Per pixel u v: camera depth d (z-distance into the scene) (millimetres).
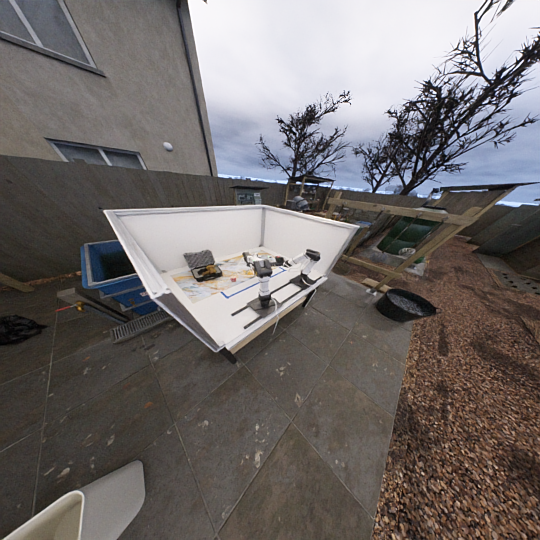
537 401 1261
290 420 1029
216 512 722
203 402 1068
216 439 923
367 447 949
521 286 3067
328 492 796
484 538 726
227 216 1317
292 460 878
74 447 851
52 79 2276
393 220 6389
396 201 7785
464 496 823
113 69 2534
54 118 2474
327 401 1136
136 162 3545
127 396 1060
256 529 695
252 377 1230
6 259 1697
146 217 933
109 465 810
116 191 1921
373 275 2923
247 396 1120
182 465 830
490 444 1009
